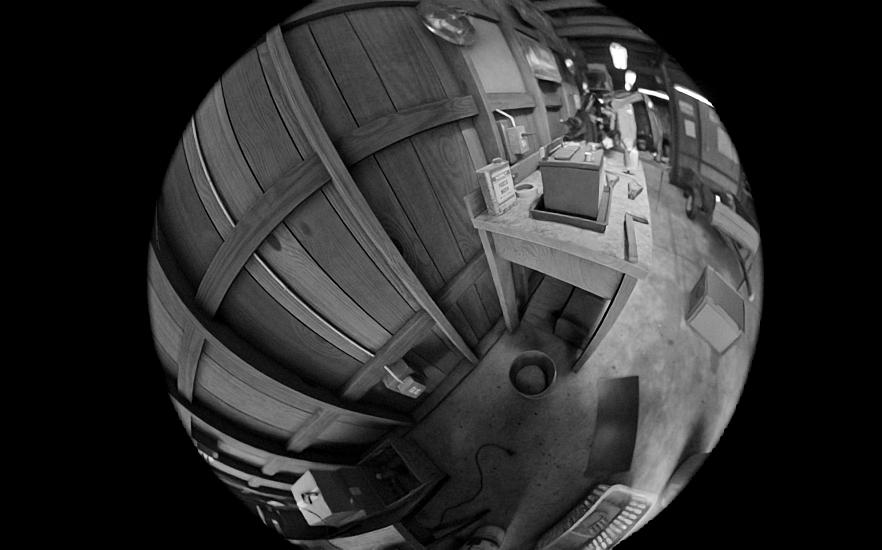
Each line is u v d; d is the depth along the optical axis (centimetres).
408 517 26.1
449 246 76.6
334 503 26.3
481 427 86.0
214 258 17.5
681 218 104.0
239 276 27.0
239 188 20.2
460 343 91.6
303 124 22.3
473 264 84.6
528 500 43.1
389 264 59.2
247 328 30.8
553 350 102.7
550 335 110.4
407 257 65.2
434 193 62.7
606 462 40.2
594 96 55.7
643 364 65.8
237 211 22.0
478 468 67.5
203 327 13.7
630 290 33.1
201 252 14.5
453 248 78.4
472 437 82.9
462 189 70.1
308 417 51.8
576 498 32.1
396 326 72.3
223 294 21.2
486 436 81.0
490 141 62.4
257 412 32.0
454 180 66.0
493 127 56.6
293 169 27.7
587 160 32.4
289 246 36.9
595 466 42.1
